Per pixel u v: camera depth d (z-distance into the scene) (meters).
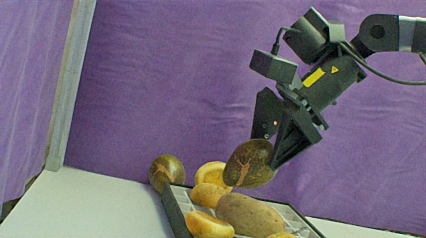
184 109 1.322
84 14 1.236
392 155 1.369
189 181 1.349
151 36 1.283
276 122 1.026
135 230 1.013
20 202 1.008
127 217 1.070
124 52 1.279
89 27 1.253
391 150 1.366
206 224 0.899
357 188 1.374
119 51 1.278
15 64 0.830
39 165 1.197
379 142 1.356
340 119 1.347
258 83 1.320
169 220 1.085
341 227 1.330
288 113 0.922
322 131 1.338
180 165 1.257
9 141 0.871
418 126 1.371
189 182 1.349
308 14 0.978
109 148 1.306
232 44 1.302
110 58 1.280
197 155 1.340
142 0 1.267
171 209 1.087
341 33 0.962
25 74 0.955
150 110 1.307
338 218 1.389
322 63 0.976
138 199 1.195
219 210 1.044
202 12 1.293
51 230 0.919
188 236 0.920
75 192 1.141
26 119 0.995
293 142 0.957
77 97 1.297
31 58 0.963
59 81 2.572
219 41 1.305
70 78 1.254
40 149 1.182
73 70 1.252
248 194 1.364
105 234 0.960
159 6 1.276
